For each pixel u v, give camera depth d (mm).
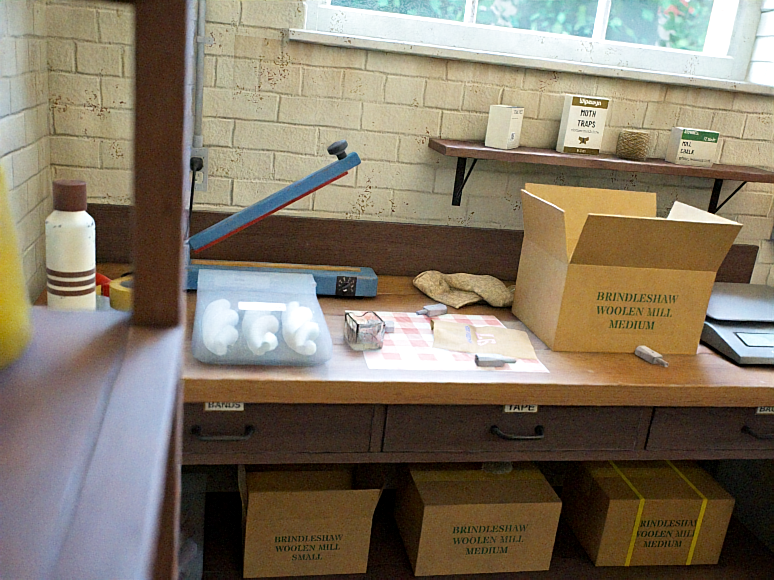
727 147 2196
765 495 2262
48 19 1744
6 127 1459
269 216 1970
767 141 2216
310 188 1773
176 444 730
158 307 683
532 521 1885
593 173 2138
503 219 2128
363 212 2040
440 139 1996
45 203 1812
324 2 2048
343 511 1777
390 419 1490
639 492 1970
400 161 2016
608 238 1567
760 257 2339
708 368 1660
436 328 1657
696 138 2042
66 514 417
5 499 417
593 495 2012
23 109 1578
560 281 1633
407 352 1556
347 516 1793
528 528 1889
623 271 1630
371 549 1949
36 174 1712
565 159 1926
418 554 1847
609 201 1892
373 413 1484
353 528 1809
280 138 1934
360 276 1840
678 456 1669
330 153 1760
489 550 1887
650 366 1633
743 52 2325
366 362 1484
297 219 1988
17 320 560
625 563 1994
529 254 1801
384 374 1437
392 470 2319
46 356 600
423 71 1952
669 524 1978
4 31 1420
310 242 2015
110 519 409
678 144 2045
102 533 397
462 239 2099
